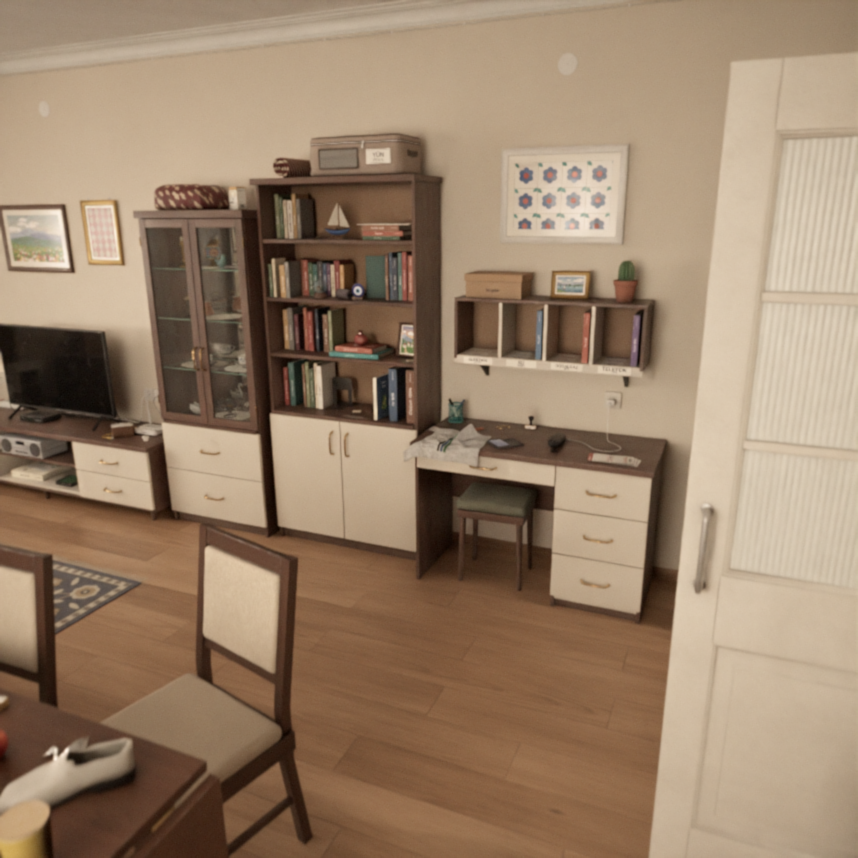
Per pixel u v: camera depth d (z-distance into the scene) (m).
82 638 3.261
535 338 3.680
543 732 2.652
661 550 3.723
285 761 2.048
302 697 2.853
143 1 3.367
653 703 2.804
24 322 5.132
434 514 3.862
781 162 1.479
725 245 1.545
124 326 4.768
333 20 3.614
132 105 4.275
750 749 1.839
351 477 3.946
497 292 3.474
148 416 4.676
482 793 2.375
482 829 2.236
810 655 1.713
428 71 3.537
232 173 4.130
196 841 1.423
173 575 3.827
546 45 3.296
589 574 3.354
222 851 1.507
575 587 3.401
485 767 2.486
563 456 3.298
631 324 3.474
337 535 4.092
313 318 3.962
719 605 1.764
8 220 4.914
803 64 1.407
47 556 1.964
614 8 3.148
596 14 3.182
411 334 3.783
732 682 1.811
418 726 2.687
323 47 3.716
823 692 1.728
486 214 3.614
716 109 3.098
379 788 2.398
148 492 4.388
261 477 4.135
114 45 4.137
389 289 3.709
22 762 1.470
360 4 3.440
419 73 3.557
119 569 3.896
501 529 4.060
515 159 3.477
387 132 3.702
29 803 1.217
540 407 3.775
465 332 3.699
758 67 1.436
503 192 3.532
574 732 2.651
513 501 3.589
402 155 3.403
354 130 3.770
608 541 3.244
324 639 3.242
